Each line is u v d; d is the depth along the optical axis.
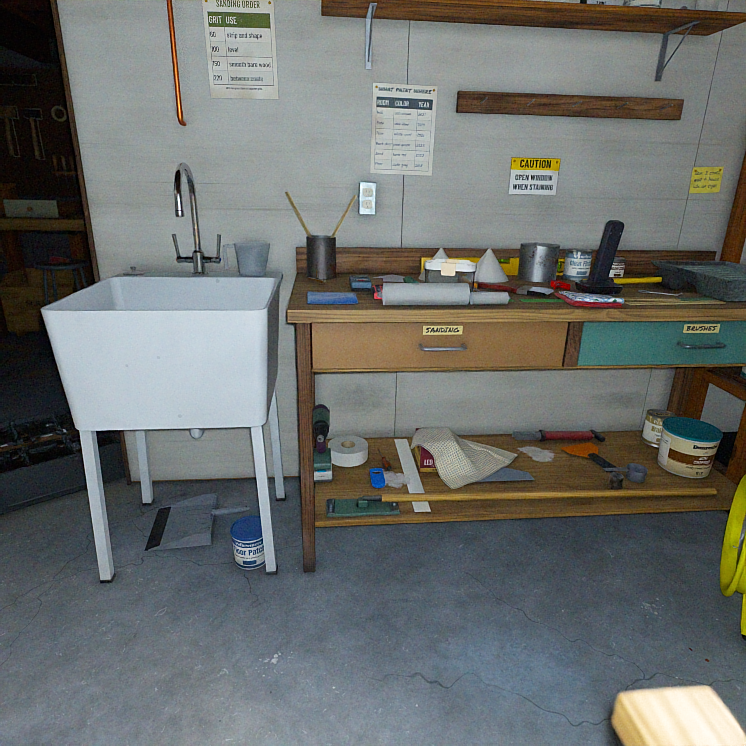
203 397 1.422
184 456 2.119
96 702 1.248
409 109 1.769
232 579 1.640
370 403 2.119
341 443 1.988
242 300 1.805
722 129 1.891
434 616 1.516
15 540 1.793
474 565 1.722
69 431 2.263
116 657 1.365
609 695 1.292
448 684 1.311
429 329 1.444
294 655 1.382
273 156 1.779
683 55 1.796
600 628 1.487
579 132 1.848
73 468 2.045
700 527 1.940
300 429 1.503
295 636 1.440
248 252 1.876
